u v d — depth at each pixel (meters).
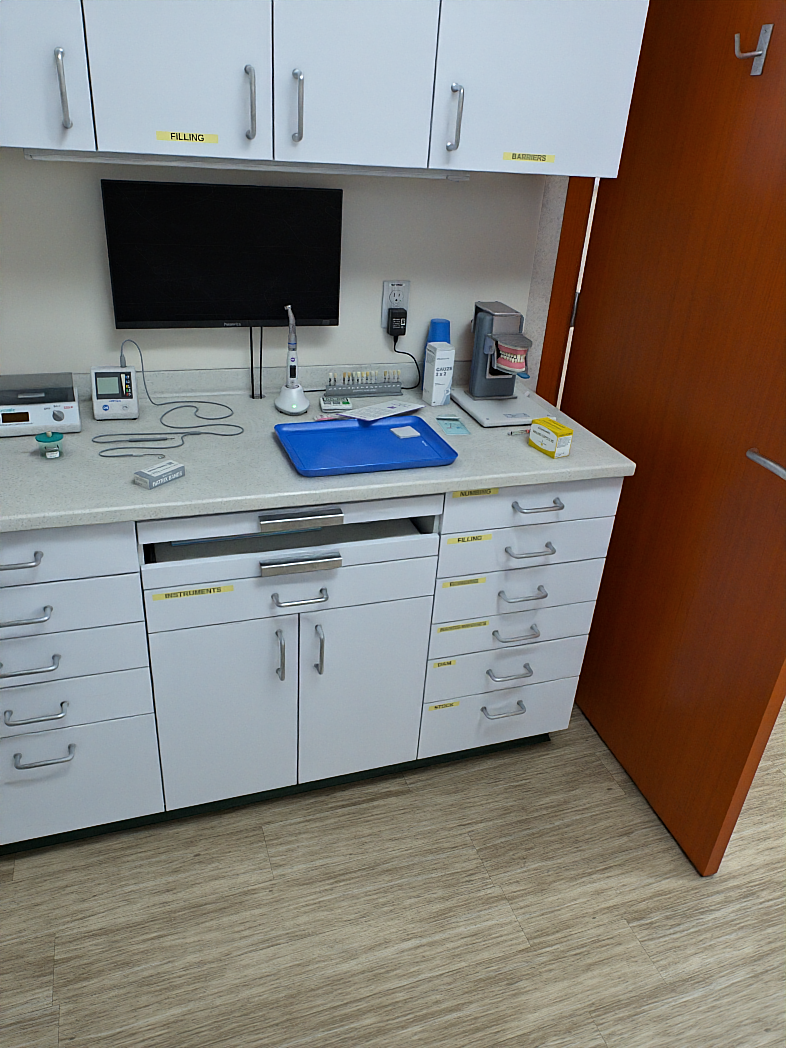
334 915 1.658
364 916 1.661
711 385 1.632
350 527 1.664
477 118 1.495
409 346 2.002
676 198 1.690
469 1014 1.496
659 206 1.747
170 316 1.716
